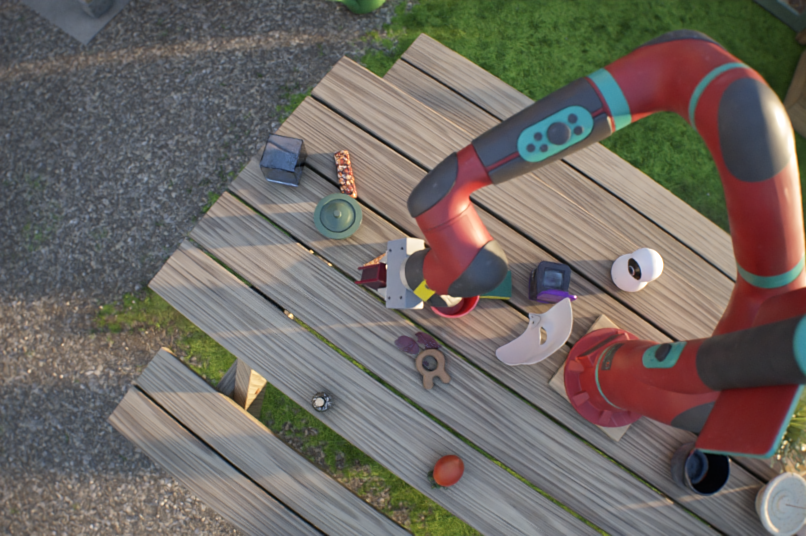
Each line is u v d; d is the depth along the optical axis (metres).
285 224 1.175
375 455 1.059
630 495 1.050
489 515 1.035
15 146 2.010
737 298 0.804
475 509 1.037
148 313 1.859
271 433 1.349
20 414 1.746
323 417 1.075
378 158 1.221
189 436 1.336
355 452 1.765
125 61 2.119
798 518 0.984
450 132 1.243
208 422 1.347
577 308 1.148
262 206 1.184
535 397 1.098
